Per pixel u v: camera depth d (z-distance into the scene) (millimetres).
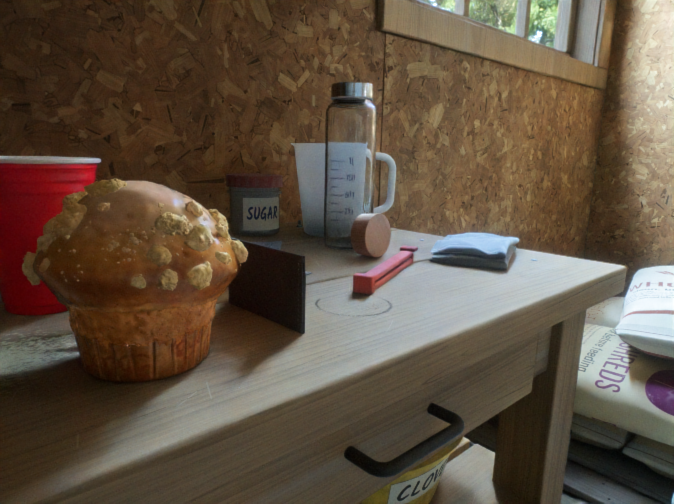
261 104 851
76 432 228
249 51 818
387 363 315
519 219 1548
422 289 483
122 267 244
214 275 271
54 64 634
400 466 347
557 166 1666
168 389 271
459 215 1317
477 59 1254
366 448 379
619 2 1762
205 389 272
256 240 728
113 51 679
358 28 970
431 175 1206
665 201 1734
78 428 231
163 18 716
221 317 389
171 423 237
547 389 603
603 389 1187
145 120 723
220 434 235
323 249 672
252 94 836
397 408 398
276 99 869
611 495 1189
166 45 725
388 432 395
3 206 355
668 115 1696
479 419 498
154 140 737
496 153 1391
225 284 290
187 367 290
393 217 1136
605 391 1183
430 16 1079
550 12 15749
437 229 1261
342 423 294
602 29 1685
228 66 797
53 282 251
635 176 1793
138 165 727
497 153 1394
